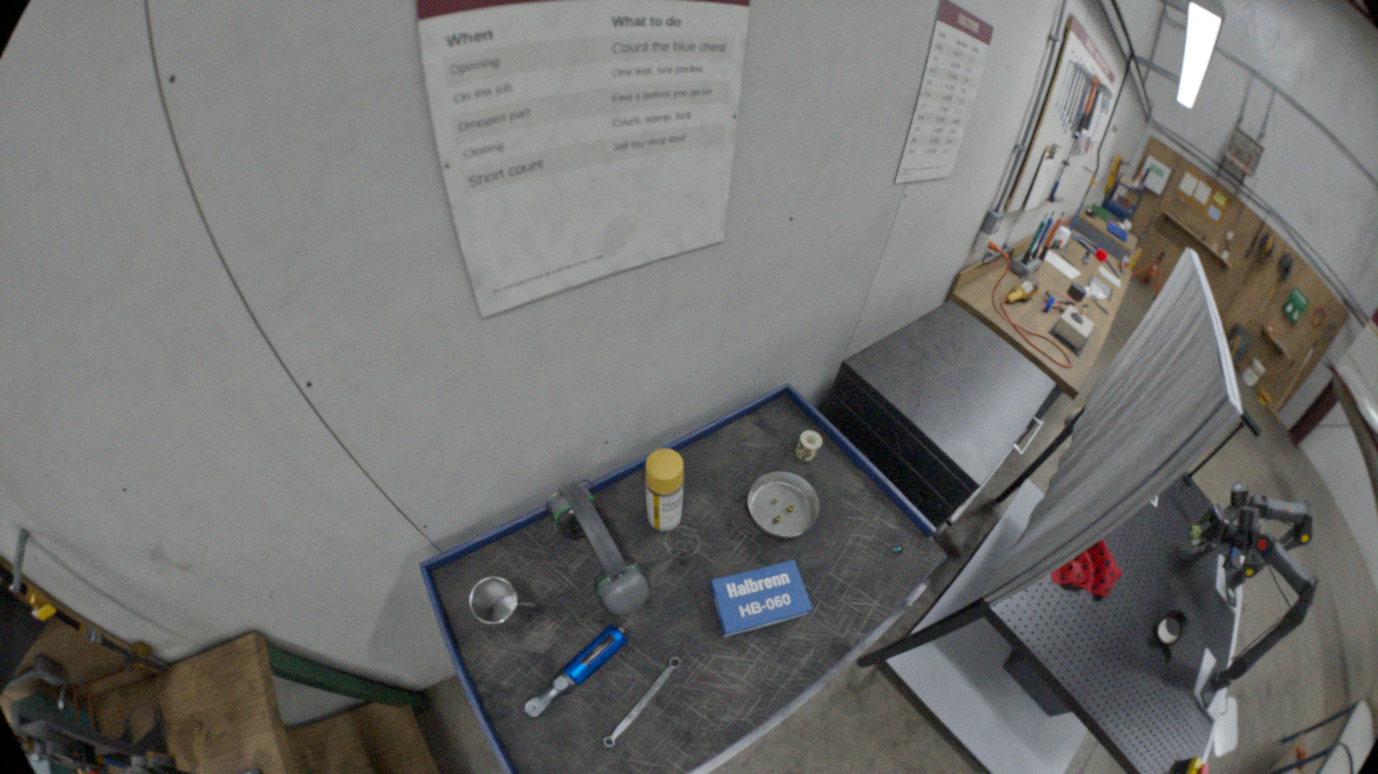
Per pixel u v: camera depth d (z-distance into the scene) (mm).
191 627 413
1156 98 3154
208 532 390
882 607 723
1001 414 1071
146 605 313
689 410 992
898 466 1130
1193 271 660
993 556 1494
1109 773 861
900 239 1064
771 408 1052
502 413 666
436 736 1089
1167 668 572
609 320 679
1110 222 2475
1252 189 2301
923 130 805
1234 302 3154
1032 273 1787
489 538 751
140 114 120
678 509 774
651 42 414
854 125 690
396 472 597
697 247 681
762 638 684
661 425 965
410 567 755
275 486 453
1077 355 1358
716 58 471
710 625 697
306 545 546
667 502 729
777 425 1017
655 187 562
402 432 562
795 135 636
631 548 790
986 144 1018
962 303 1536
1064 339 1414
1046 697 999
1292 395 2386
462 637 631
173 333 256
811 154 684
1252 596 1213
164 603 348
